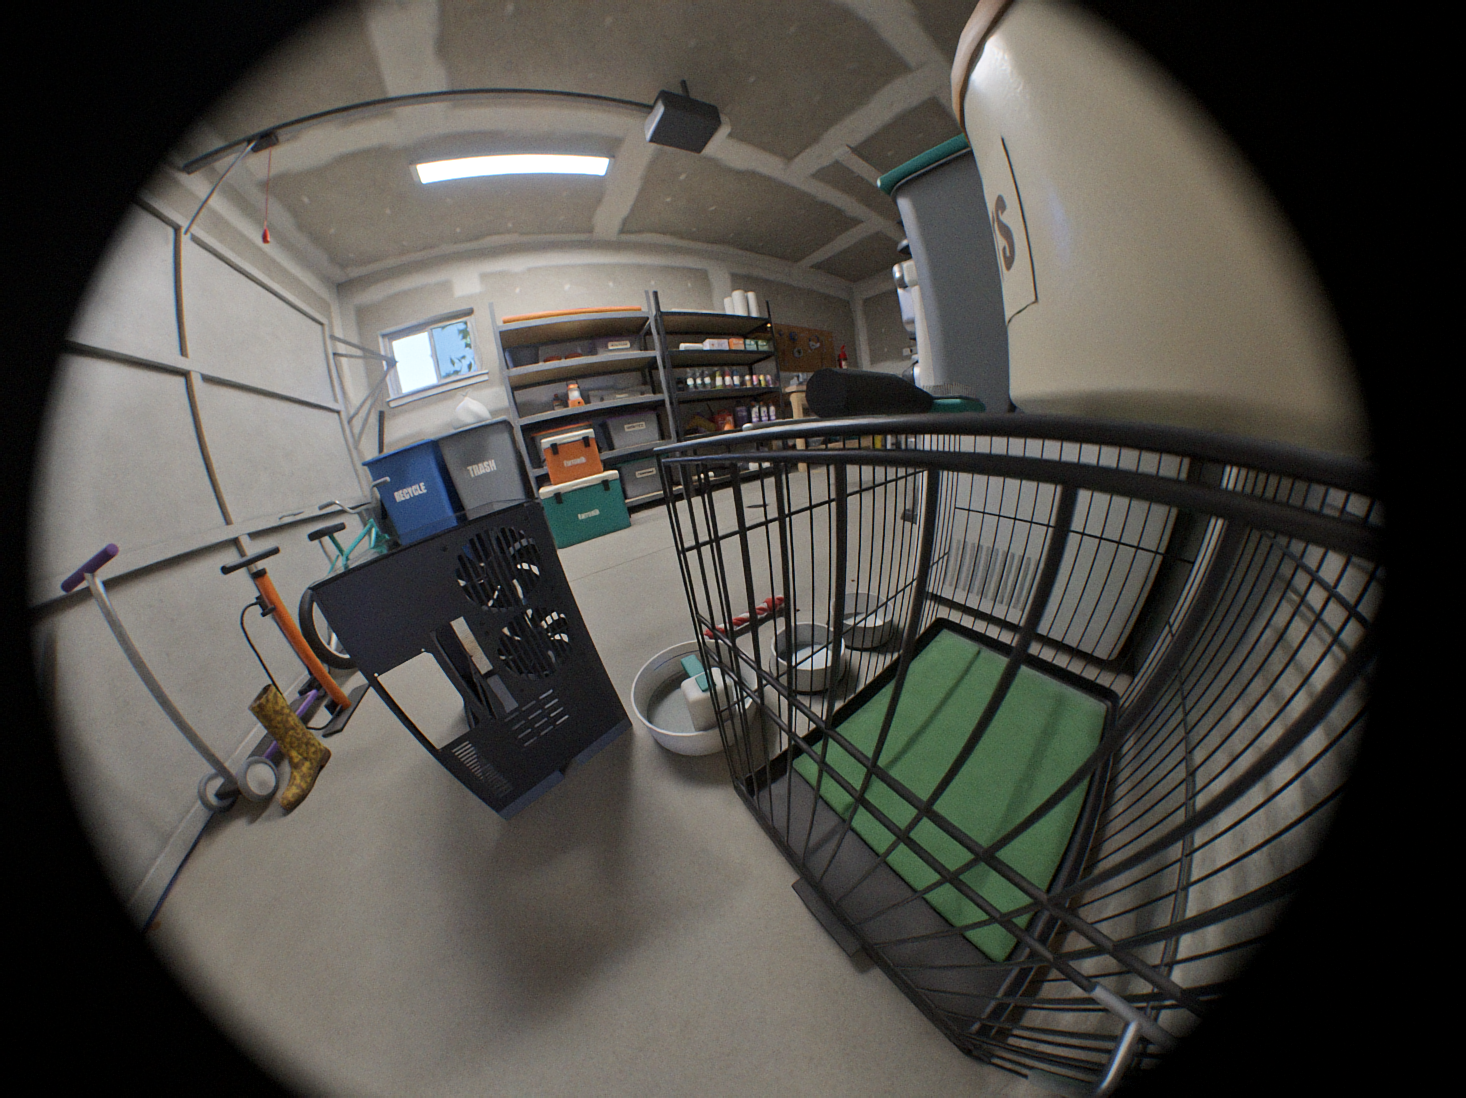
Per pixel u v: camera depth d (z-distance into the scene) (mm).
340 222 601
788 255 2509
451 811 358
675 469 2921
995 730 334
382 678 739
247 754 318
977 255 170
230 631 401
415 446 1402
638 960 190
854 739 404
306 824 250
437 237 1154
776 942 197
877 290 3033
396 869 242
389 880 222
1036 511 417
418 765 442
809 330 3153
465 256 1436
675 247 2175
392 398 1541
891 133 801
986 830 223
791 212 1767
